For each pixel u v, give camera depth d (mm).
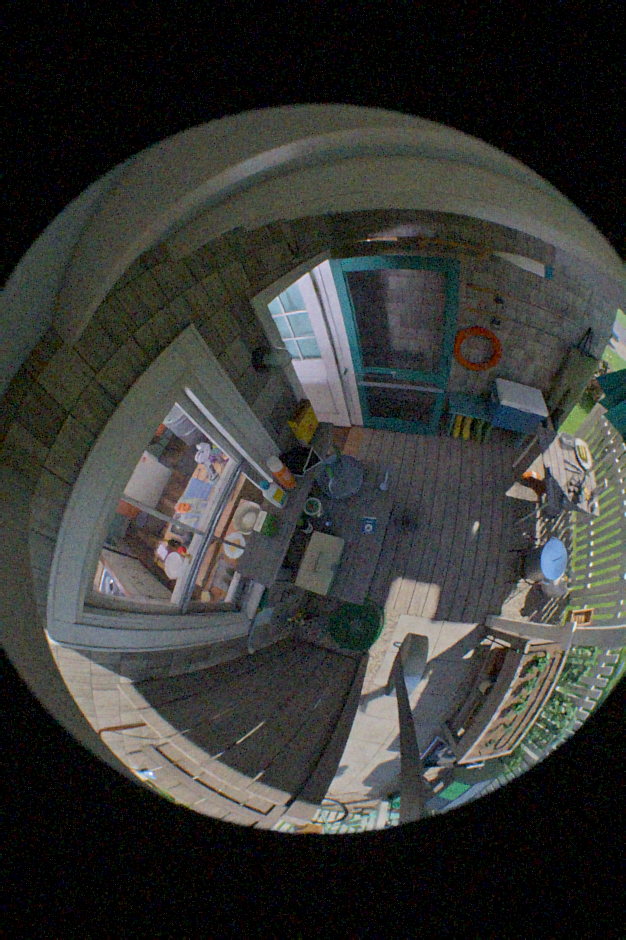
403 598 1853
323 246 1067
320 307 1560
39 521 216
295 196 215
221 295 597
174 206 53
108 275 98
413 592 1865
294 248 834
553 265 520
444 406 2545
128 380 417
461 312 1447
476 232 726
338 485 1608
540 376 1499
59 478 277
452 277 981
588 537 1161
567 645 376
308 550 1289
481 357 1742
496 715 521
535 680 561
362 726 1209
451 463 2360
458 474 2278
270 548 929
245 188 187
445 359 1615
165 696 389
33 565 174
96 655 275
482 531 1922
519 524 1809
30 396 166
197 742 234
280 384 1071
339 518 1499
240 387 827
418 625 1683
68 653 175
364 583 1259
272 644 1400
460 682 1226
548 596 1240
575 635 368
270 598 1350
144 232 66
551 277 616
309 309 1583
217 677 702
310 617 1970
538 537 1661
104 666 284
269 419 1051
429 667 1427
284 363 1034
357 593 1239
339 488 1599
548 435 1444
